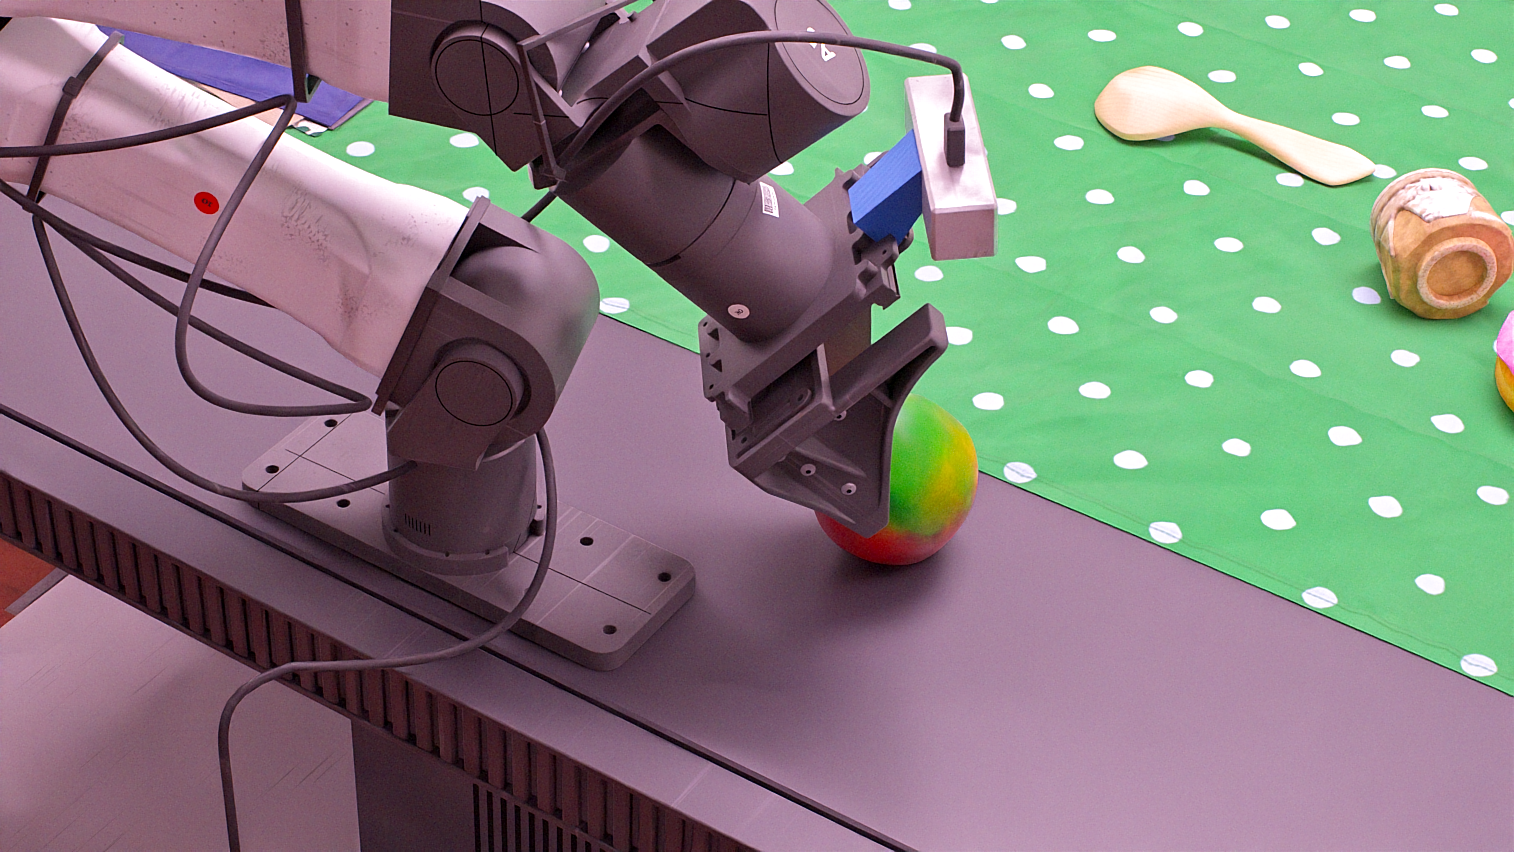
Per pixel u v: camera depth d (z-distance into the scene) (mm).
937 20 1578
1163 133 1476
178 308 1122
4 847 1777
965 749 1125
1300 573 1216
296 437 1248
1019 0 1600
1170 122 1474
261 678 1125
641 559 1192
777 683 1151
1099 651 1173
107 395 1126
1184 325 1357
